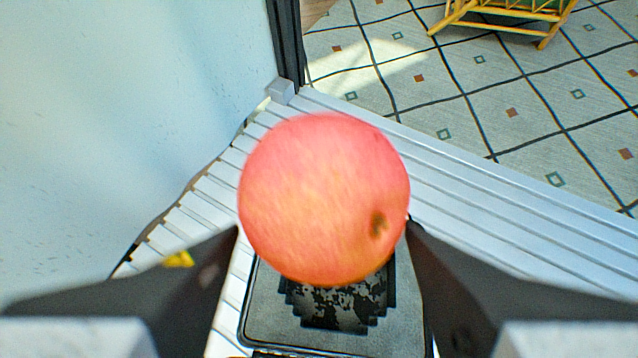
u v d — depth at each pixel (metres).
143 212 0.435
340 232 0.086
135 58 0.317
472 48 1.713
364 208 0.089
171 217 0.460
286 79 0.561
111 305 0.061
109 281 0.070
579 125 1.401
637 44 1.686
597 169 1.276
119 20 0.286
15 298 0.063
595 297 0.063
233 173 0.499
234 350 0.365
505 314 0.059
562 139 1.363
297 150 0.093
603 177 1.255
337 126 0.097
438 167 0.492
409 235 0.110
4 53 0.225
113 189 0.371
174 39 0.341
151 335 0.057
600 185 1.236
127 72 0.317
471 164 0.493
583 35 1.742
